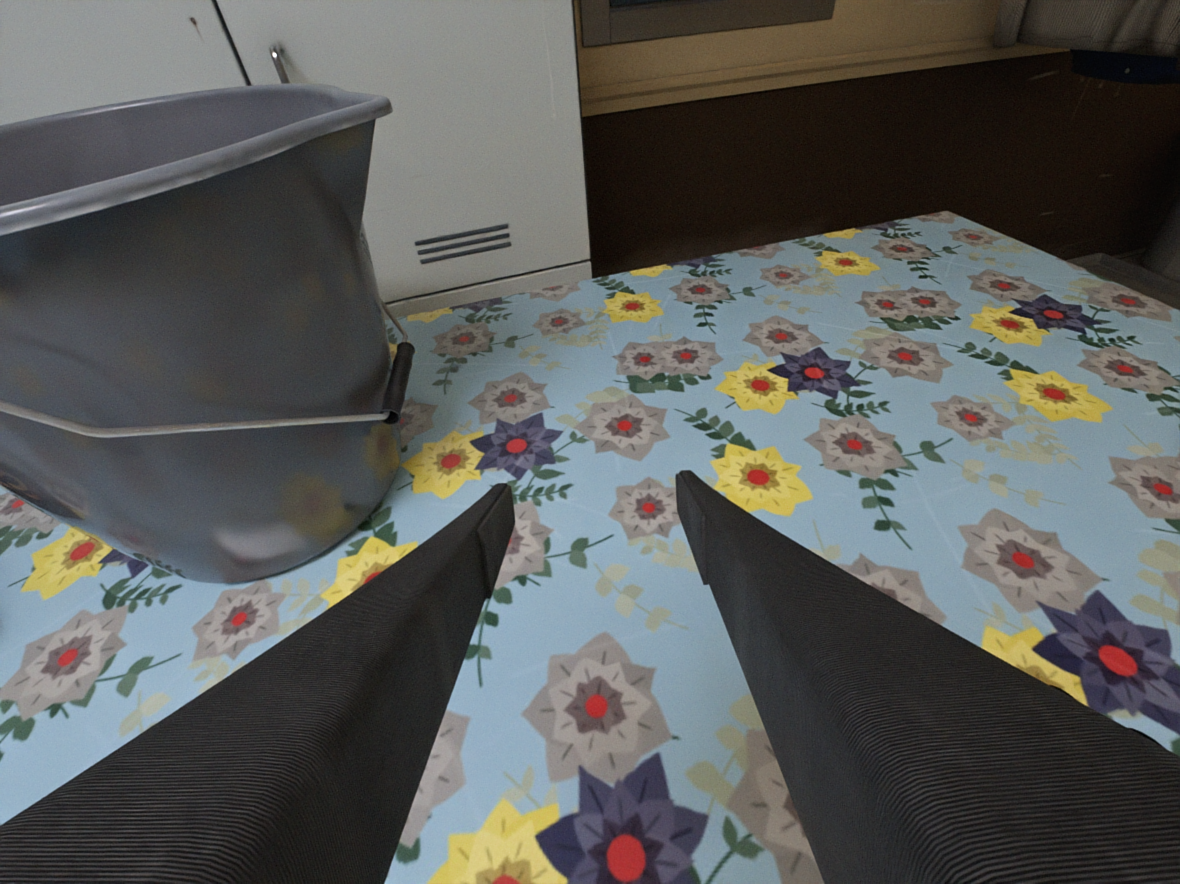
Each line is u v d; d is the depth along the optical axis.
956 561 0.345
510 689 0.305
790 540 0.088
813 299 0.617
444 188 0.716
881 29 1.242
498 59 0.641
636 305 0.637
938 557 0.349
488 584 0.112
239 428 0.260
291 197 0.247
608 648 0.320
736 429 0.458
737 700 0.292
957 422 0.444
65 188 0.365
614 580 0.355
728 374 0.519
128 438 0.243
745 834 0.246
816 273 0.666
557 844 0.248
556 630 0.331
